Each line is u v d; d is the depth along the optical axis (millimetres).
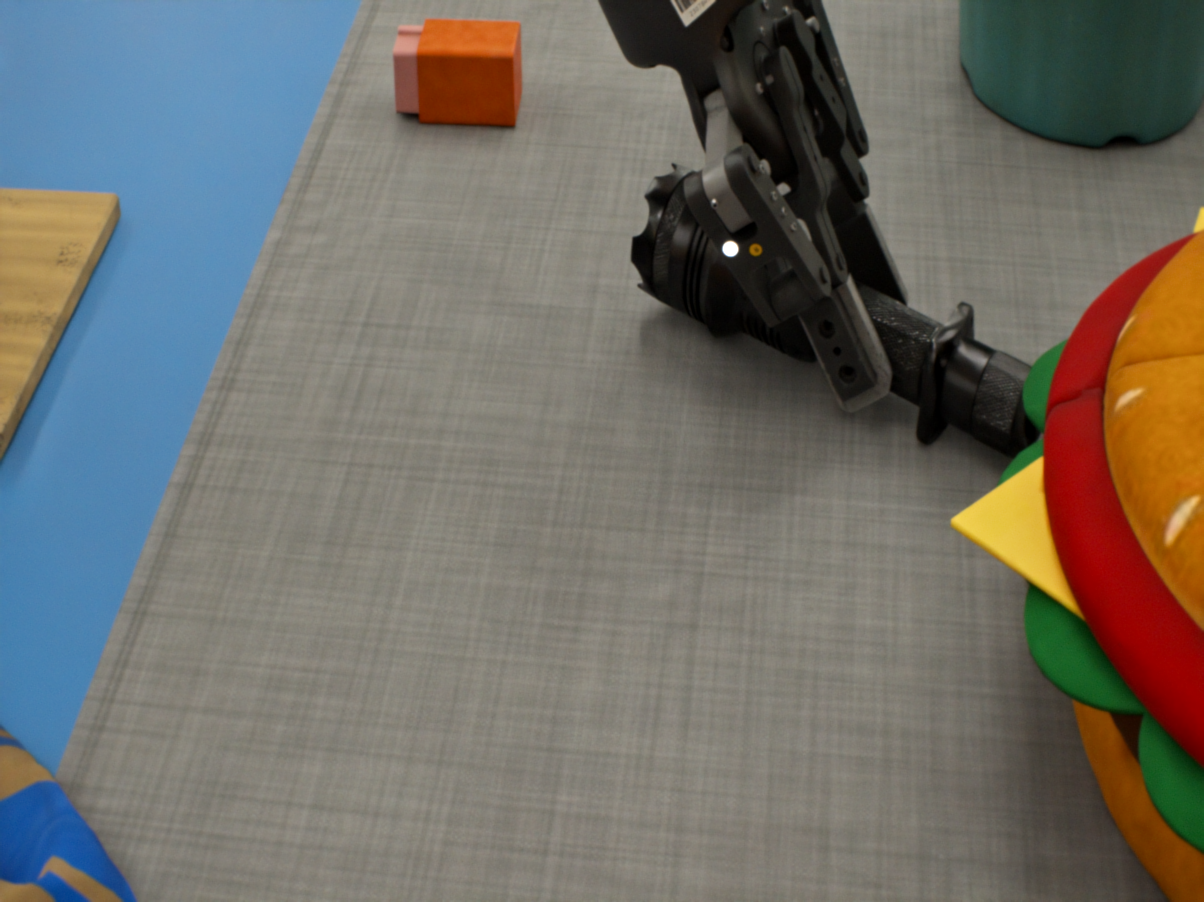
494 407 771
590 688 662
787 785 629
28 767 618
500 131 920
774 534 715
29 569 710
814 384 778
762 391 775
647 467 743
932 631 677
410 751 643
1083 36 874
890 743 641
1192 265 628
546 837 616
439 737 647
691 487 735
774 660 669
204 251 857
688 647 675
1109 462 589
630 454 749
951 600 688
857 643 674
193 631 684
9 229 853
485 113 920
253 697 661
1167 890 574
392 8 1011
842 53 968
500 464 746
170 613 691
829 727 646
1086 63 880
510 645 677
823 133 753
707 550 710
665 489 734
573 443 755
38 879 571
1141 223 857
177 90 959
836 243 728
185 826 620
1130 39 872
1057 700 652
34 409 779
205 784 633
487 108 918
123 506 735
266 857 611
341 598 695
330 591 698
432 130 922
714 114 701
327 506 731
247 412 772
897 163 894
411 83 919
